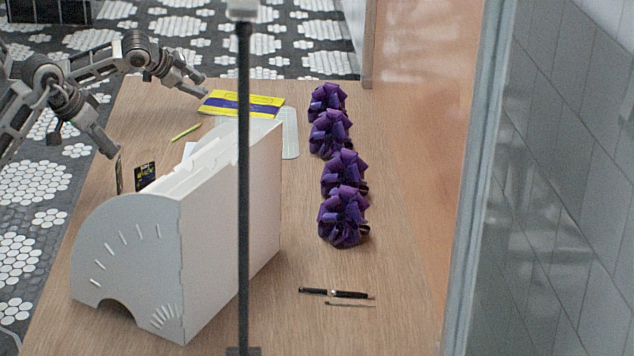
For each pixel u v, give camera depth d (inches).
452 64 54.54
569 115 57.92
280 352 54.11
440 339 52.31
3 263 114.51
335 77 178.83
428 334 56.39
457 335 50.97
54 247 118.33
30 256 116.19
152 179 69.72
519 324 68.40
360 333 56.14
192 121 83.78
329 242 65.66
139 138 79.93
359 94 91.78
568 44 58.22
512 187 70.33
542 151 63.18
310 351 54.32
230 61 184.07
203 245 53.40
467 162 45.92
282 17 212.36
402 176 73.01
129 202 51.62
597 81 53.34
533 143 65.19
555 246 60.42
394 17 78.24
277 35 200.36
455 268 48.77
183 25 203.31
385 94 83.31
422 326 57.10
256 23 207.31
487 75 43.59
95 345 53.96
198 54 186.83
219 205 54.10
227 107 86.33
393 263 63.54
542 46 63.37
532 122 65.45
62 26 198.21
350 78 178.72
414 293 60.34
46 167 138.39
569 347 57.79
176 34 197.50
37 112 61.87
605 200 52.03
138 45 77.03
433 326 57.16
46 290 58.75
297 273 61.82
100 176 73.17
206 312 55.89
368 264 63.26
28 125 61.77
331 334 55.91
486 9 42.74
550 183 61.47
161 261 52.20
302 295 59.51
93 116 64.44
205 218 52.83
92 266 55.72
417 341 55.70
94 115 64.47
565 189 58.56
